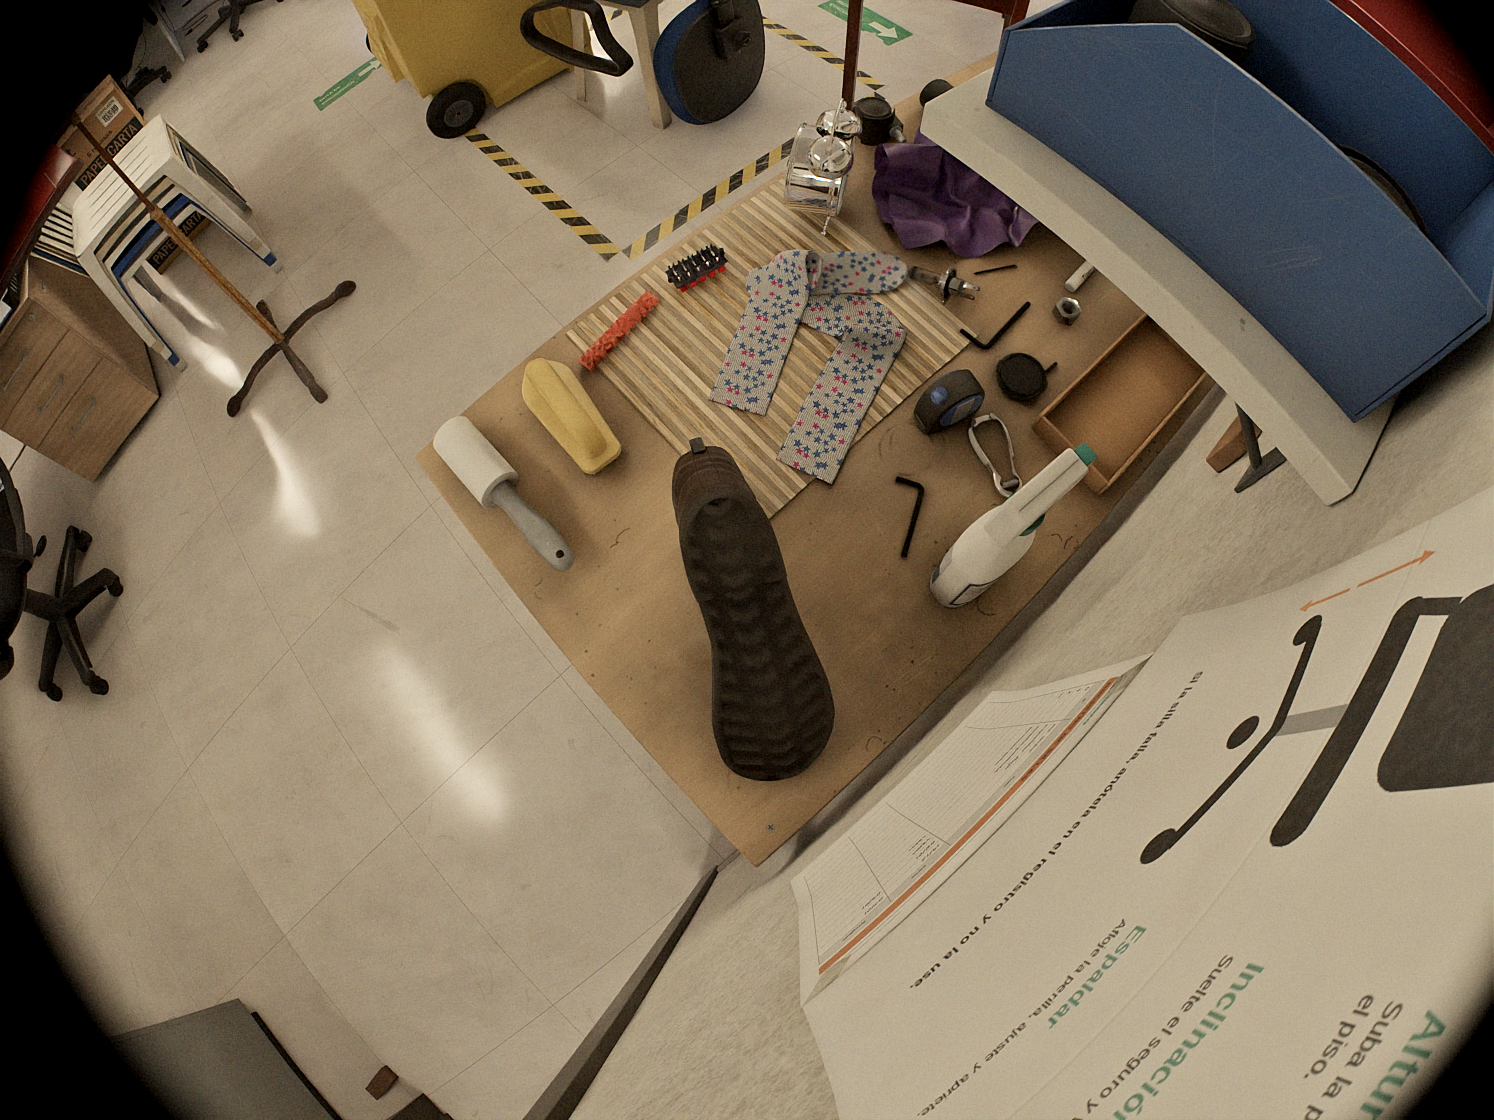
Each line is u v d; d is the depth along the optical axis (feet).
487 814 4.795
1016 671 2.012
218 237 6.291
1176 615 1.063
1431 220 0.724
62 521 5.378
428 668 5.065
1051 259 2.926
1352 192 0.518
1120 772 0.733
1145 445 2.576
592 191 6.194
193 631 5.098
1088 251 0.823
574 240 6.038
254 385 5.724
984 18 7.018
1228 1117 0.218
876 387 2.730
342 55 7.123
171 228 3.783
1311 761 0.421
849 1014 0.704
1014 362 2.747
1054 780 0.855
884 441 2.693
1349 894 0.279
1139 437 2.691
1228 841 0.443
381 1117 4.038
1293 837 0.372
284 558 5.279
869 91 6.565
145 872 4.471
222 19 7.452
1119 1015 0.373
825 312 2.816
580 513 2.620
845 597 2.543
